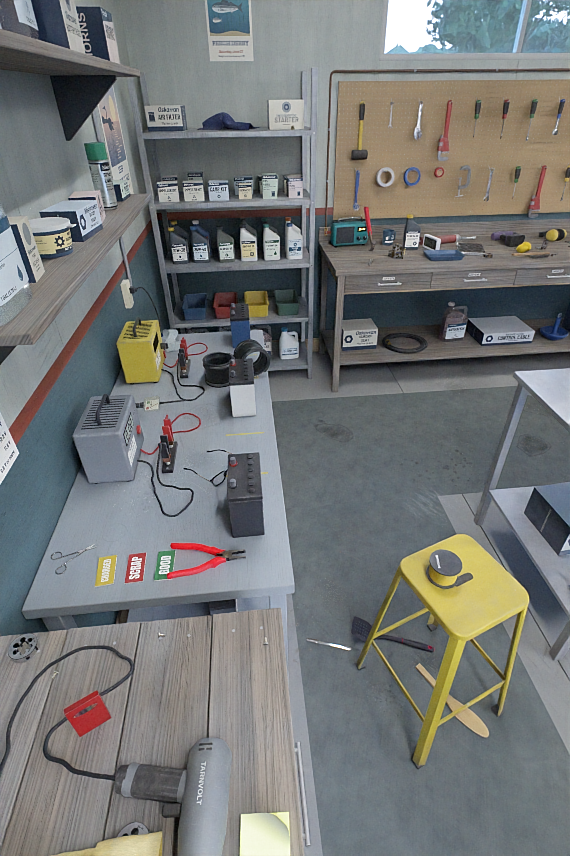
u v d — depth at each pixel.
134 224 2.528
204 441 1.620
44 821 0.725
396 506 2.419
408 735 1.553
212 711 0.853
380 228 3.354
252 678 0.900
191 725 0.834
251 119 2.903
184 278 3.435
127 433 1.403
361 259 2.997
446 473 2.626
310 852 1.315
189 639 0.967
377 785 1.441
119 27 2.492
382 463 2.703
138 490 1.421
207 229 3.253
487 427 2.986
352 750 1.519
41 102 1.412
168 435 1.521
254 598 1.759
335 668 1.737
